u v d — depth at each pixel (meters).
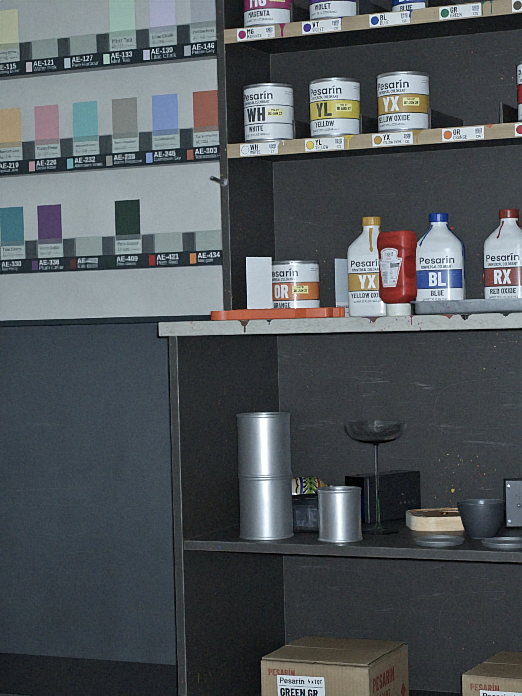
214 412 3.311
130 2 3.718
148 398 3.782
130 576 3.814
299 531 3.246
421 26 3.305
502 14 3.140
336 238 3.547
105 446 3.833
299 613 3.606
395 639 3.515
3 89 3.909
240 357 3.431
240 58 3.457
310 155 3.480
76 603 3.876
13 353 3.931
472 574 3.440
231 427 3.384
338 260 3.433
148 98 3.749
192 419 3.219
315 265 3.420
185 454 3.188
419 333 3.475
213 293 3.693
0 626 3.966
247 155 3.368
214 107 3.638
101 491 3.840
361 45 3.512
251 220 3.495
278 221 3.603
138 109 3.760
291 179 3.588
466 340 3.432
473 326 2.897
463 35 3.418
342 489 3.149
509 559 2.906
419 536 3.139
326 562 3.576
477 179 3.414
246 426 3.153
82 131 3.779
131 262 3.726
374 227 3.380
